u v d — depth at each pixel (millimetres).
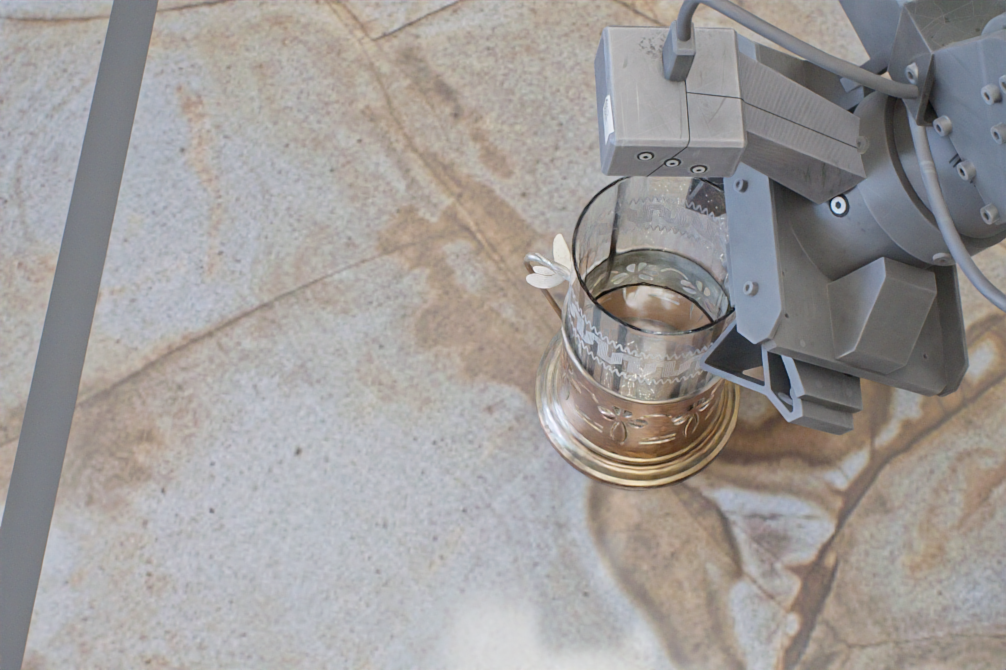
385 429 1001
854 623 972
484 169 1052
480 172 1052
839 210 841
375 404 1005
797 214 854
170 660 958
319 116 1061
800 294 848
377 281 1029
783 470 998
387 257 1034
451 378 1011
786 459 1000
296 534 981
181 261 1030
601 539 984
